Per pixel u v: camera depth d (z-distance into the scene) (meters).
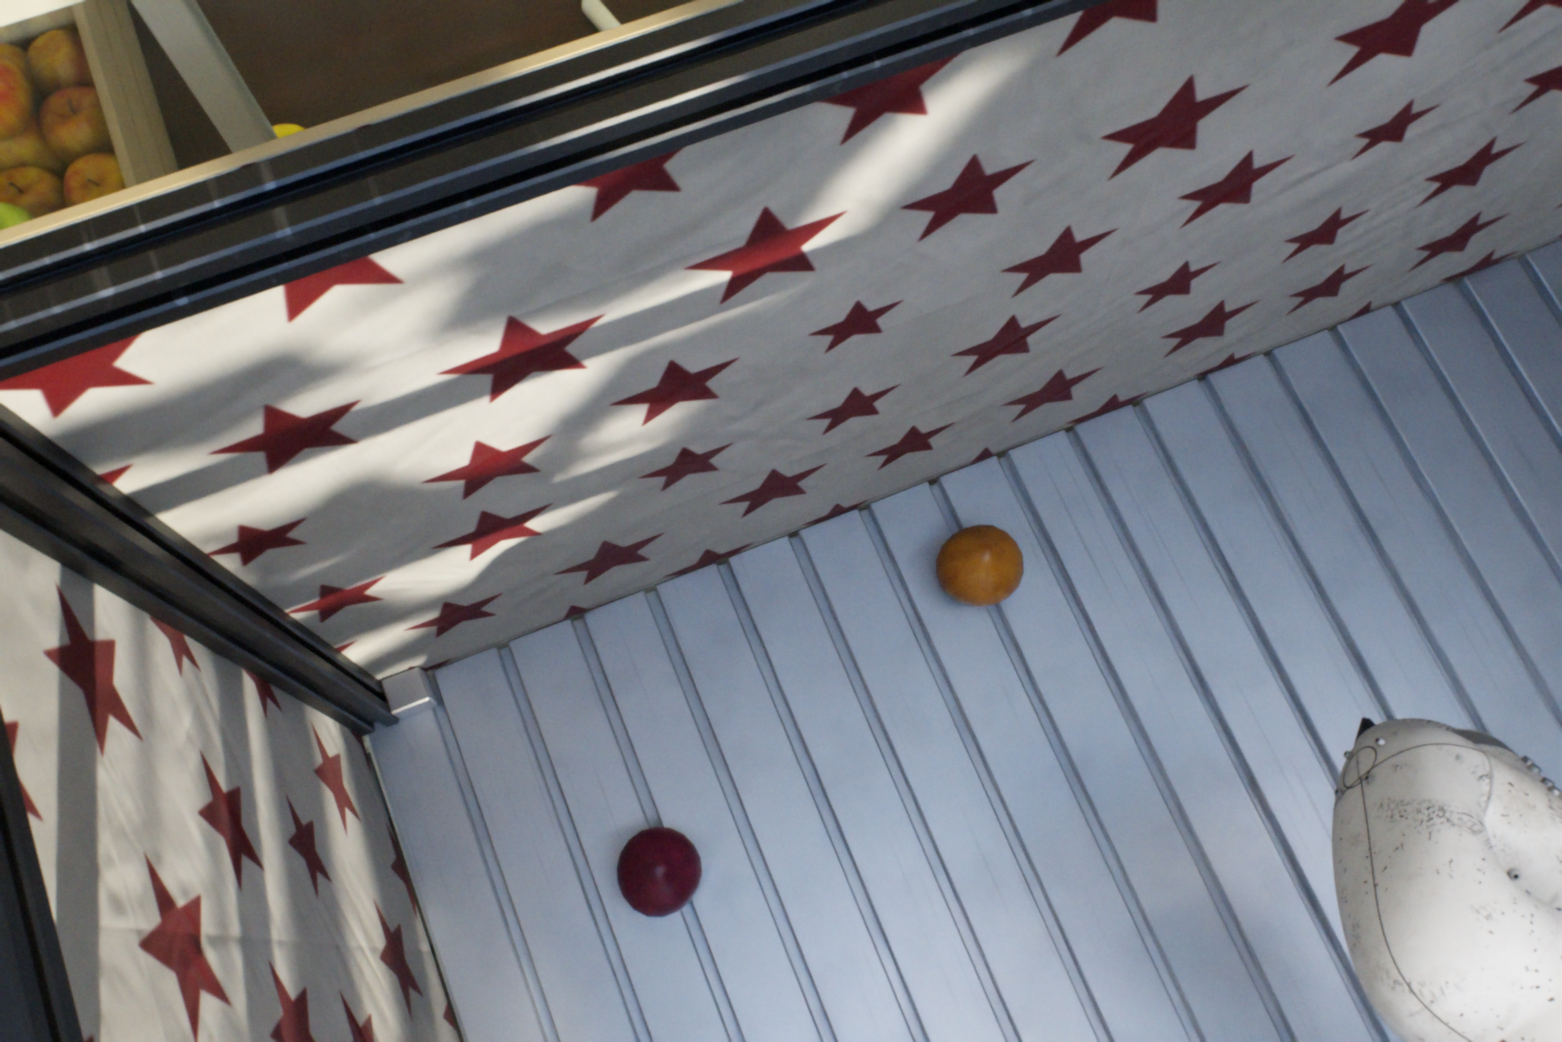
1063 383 1.016
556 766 1.037
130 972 0.526
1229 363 1.135
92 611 0.626
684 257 0.637
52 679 0.558
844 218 0.661
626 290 0.644
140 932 0.548
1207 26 0.629
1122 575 1.085
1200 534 1.108
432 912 1.005
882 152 0.619
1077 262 0.820
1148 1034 0.984
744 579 1.082
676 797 1.031
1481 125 0.869
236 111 0.628
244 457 0.648
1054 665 1.063
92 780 0.559
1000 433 1.068
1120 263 0.847
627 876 0.973
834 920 1.006
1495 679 1.063
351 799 0.943
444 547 0.844
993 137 0.646
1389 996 0.589
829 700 1.054
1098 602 1.078
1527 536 1.097
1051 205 0.736
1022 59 0.594
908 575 1.084
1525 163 0.967
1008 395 0.993
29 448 0.552
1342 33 0.685
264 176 0.466
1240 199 0.828
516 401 0.704
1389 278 1.091
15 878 0.415
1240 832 1.027
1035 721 1.050
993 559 1.029
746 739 1.044
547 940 1.000
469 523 0.825
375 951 0.859
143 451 0.609
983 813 1.029
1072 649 1.067
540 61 0.480
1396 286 1.118
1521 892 0.595
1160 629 1.072
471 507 0.804
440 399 0.671
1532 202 1.054
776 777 1.036
